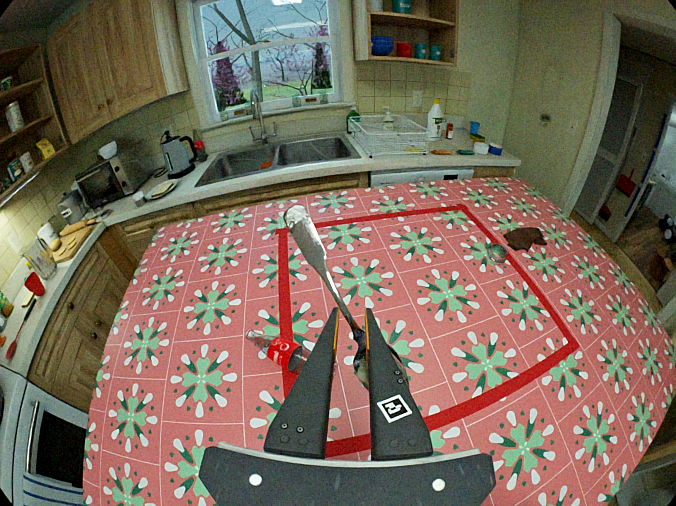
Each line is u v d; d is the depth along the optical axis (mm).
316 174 1010
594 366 344
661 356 251
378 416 102
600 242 1820
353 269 658
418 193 948
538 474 223
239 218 883
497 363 423
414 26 984
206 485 60
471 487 58
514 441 292
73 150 957
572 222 778
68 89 547
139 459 267
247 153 1306
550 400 329
